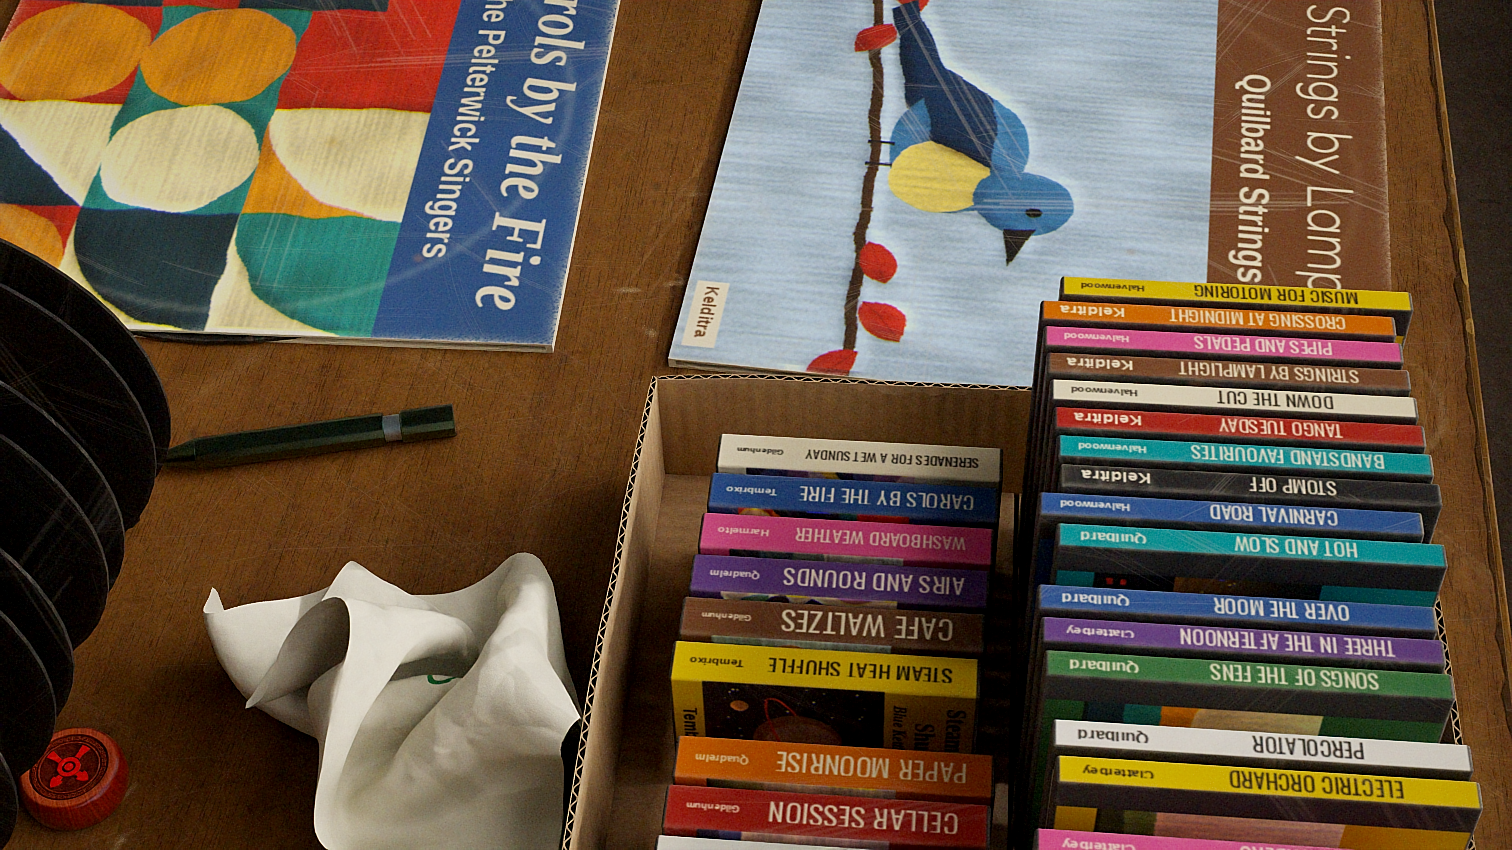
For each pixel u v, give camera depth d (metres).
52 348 0.812
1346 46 1.121
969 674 0.781
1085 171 1.062
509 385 0.983
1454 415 0.958
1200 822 0.674
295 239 1.043
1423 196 1.052
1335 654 0.694
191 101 1.113
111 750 0.837
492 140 1.087
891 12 1.148
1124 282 0.807
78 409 0.835
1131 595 0.711
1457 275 1.015
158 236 1.046
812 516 0.836
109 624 0.899
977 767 0.755
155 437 0.871
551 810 0.819
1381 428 0.757
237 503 0.940
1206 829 0.676
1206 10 1.143
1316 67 1.110
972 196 1.052
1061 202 1.047
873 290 1.011
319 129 1.096
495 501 0.938
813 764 0.758
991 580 0.822
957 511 0.832
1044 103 1.096
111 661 0.886
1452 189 1.055
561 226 1.044
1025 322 0.995
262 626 0.852
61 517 0.791
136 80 1.125
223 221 1.052
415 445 0.960
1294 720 0.697
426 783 0.806
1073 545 0.726
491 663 0.790
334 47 1.139
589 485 0.943
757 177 1.064
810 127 1.088
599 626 0.892
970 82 1.109
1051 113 1.091
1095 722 0.679
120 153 1.087
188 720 0.866
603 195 1.066
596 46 1.135
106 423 0.839
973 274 1.016
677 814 0.746
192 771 0.850
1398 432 0.755
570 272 1.031
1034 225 1.037
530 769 0.806
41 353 0.815
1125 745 0.673
